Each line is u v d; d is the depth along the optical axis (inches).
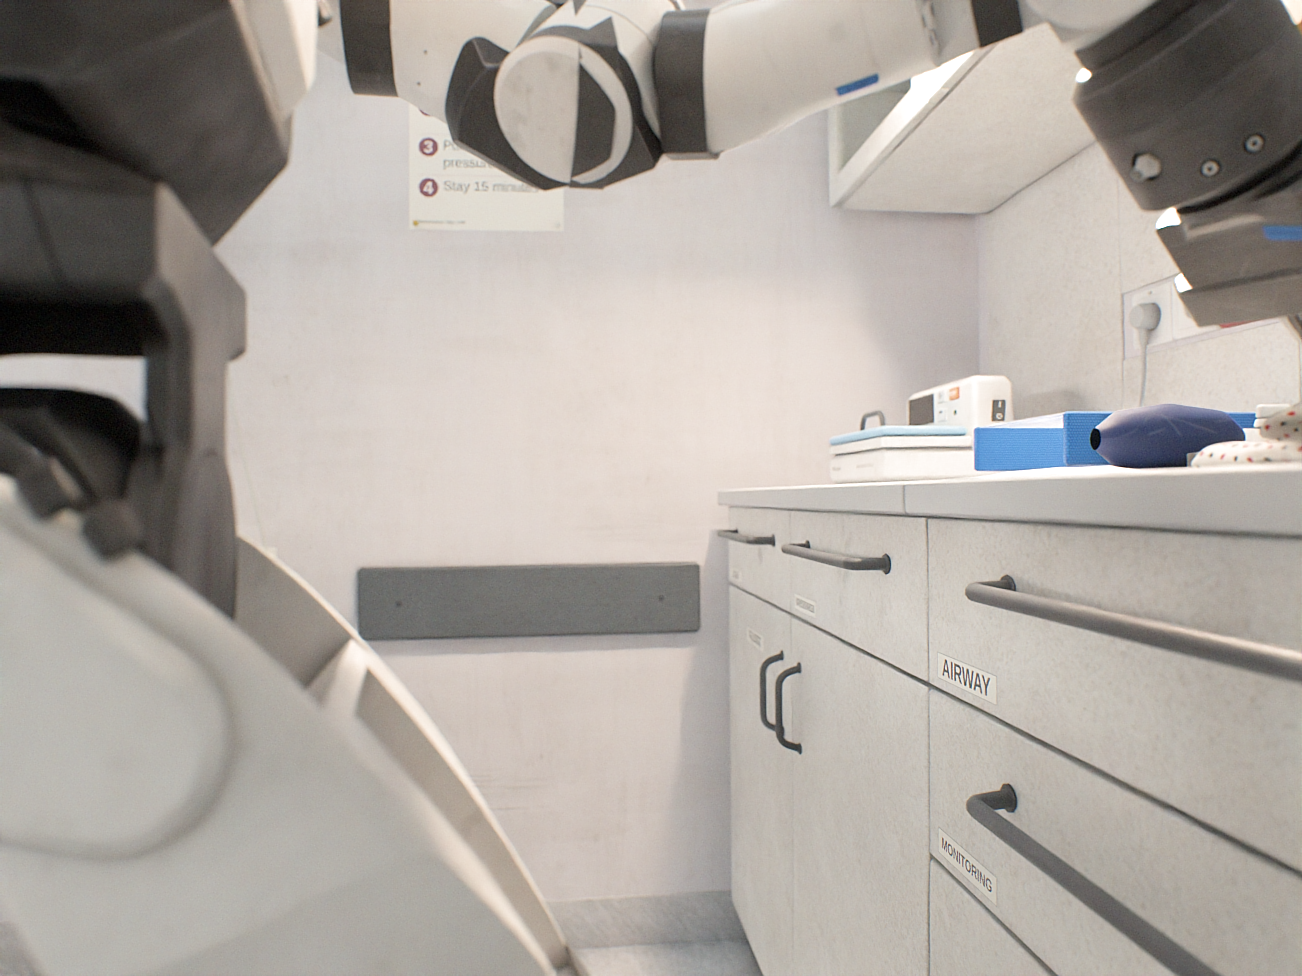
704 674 66.20
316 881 8.69
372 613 62.91
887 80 16.72
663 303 66.03
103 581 8.18
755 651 55.49
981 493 23.63
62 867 8.06
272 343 63.13
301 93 12.66
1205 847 16.26
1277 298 15.72
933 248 68.20
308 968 9.02
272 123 12.08
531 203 65.03
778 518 49.23
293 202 63.32
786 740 44.85
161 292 9.24
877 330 67.70
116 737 7.89
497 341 64.76
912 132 51.47
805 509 41.44
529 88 17.28
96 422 9.90
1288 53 13.69
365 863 8.82
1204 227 15.94
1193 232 16.26
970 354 68.46
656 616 64.98
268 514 63.04
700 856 66.10
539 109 17.55
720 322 66.46
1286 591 14.39
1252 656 13.21
